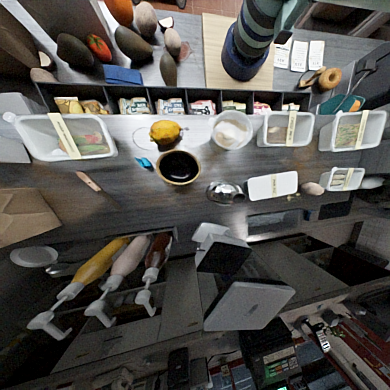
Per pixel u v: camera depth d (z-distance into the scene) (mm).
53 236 319
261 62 359
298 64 435
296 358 718
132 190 321
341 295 937
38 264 392
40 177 275
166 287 1141
